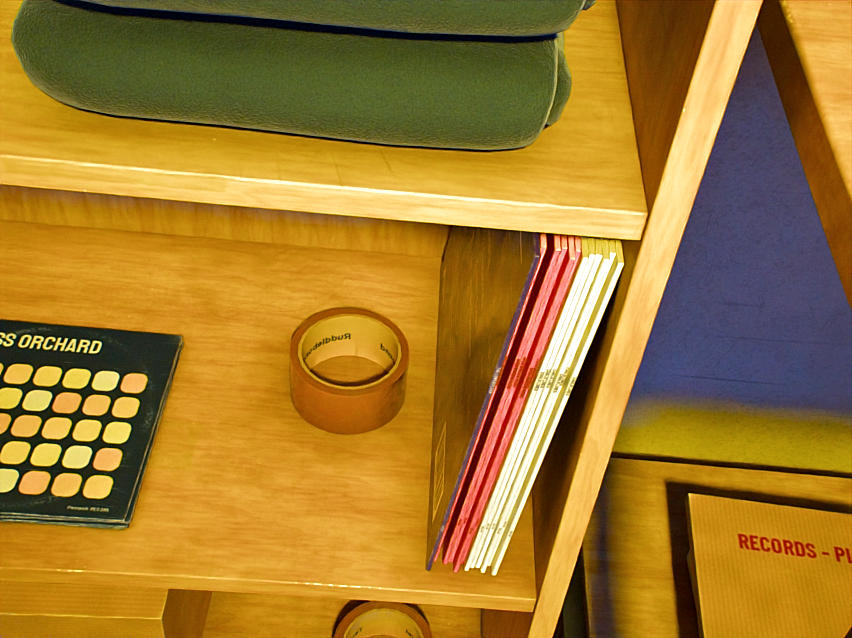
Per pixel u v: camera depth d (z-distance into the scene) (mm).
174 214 979
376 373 899
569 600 1058
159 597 888
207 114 501
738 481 1157
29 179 506
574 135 549
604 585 1053
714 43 441
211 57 488
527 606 770
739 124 925
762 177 965
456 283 857
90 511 773
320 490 812
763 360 1136
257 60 488
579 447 643
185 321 921
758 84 897
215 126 527
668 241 517
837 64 464
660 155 497
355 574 765
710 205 989
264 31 493
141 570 754
